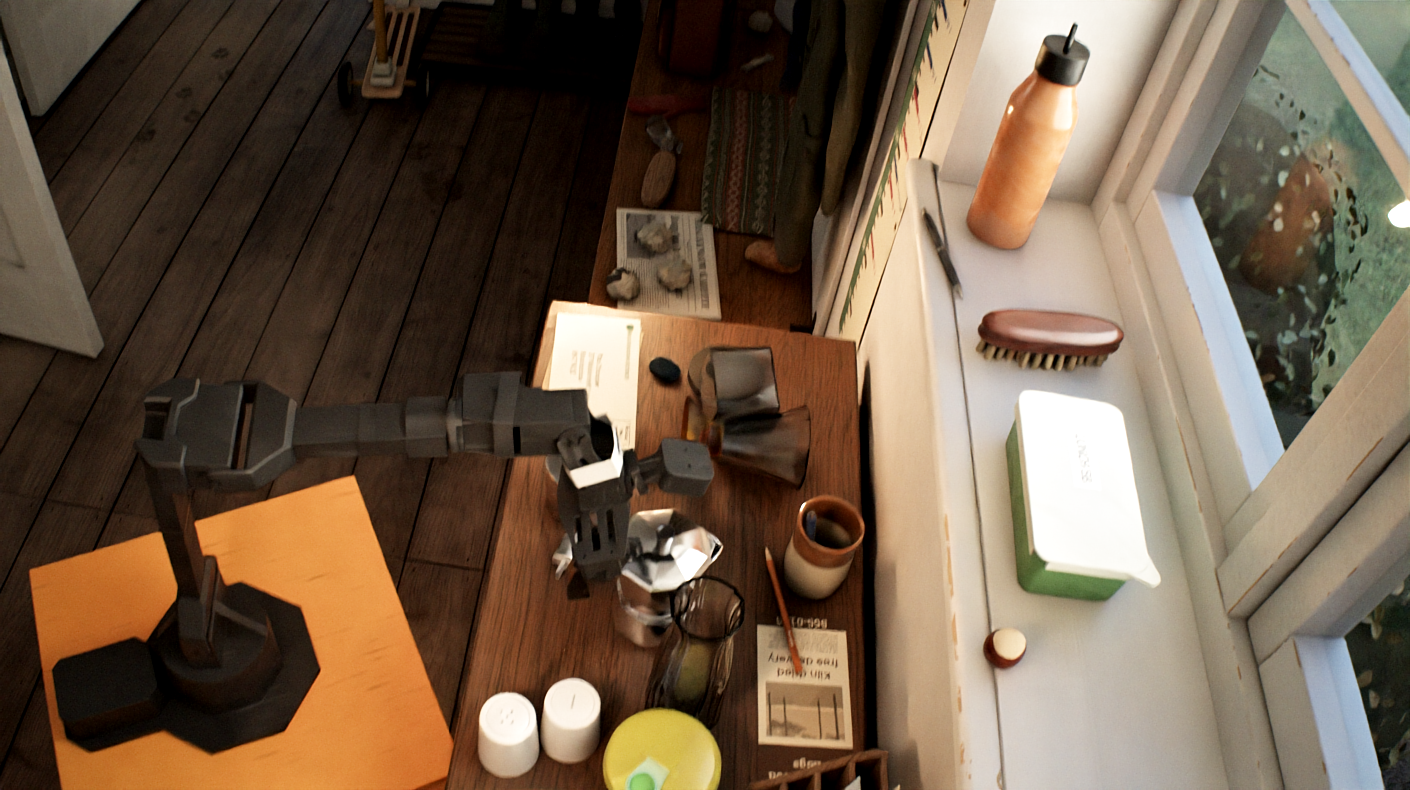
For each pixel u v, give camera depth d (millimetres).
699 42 2431
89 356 2363
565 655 1149
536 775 1058
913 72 1418
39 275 2179
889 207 1486
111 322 2437
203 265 2588
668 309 1979
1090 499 867
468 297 2605
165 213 2698
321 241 2683
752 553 1259
